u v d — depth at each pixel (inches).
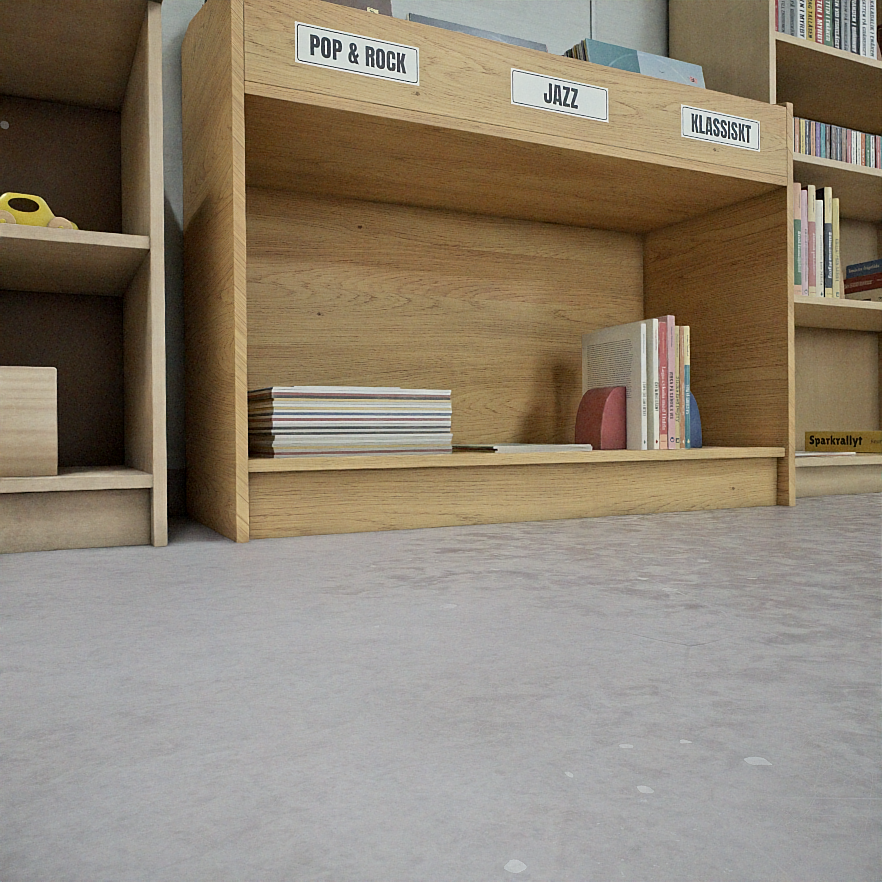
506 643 23.57
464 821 12.80
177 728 16.99
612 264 78.63
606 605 28.59
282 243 64.60
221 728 16.96
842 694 18.76
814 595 29.96
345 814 13.08
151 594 31.35
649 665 21.22
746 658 21.79
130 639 24.45
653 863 11.51
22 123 56.99
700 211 71.97
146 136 45.61
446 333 70.89
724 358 70.85
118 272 50.93
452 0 72.09
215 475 51.33
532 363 74.70
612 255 78.62
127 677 20.61
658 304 78.34
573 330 76.67
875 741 15.92
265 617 27.22
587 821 12.77
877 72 78.51
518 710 17.89
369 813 13.11
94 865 11.60
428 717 17.50
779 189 65.40
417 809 13.23
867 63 76.77
